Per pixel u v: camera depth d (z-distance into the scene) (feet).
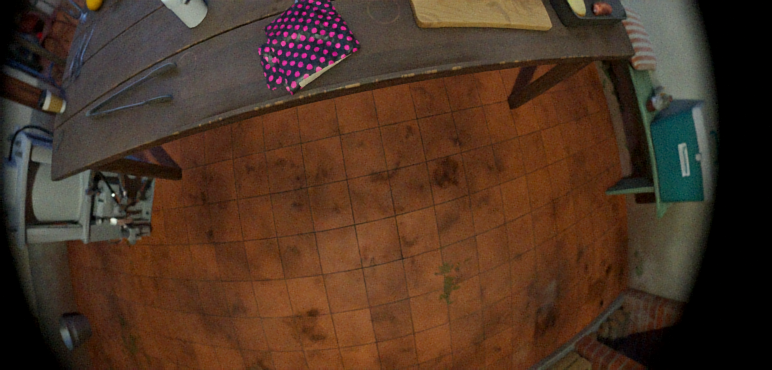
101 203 2.224
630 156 3.205
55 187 1.500
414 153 3.693
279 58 1.246
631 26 2.155
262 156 3.724
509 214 3.472
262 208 3.576
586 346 2.412
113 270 3.276
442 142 3.715
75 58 1.448
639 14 2.301
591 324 2.815
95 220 2.275
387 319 3.228
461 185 3.588
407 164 3.666
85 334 2.561
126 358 2.816
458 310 3.211
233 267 3.396
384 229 3.499
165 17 1.417
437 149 3.697
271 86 1.260
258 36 1.332
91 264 3.260
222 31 1.360
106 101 1.254
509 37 1.313
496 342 3.038
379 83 1.289
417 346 3.114
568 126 3.721
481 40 1.306
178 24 1.391
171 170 3.377
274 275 3.380
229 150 3.751
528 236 3.384
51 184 1.434
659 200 1.946
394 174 3.643
